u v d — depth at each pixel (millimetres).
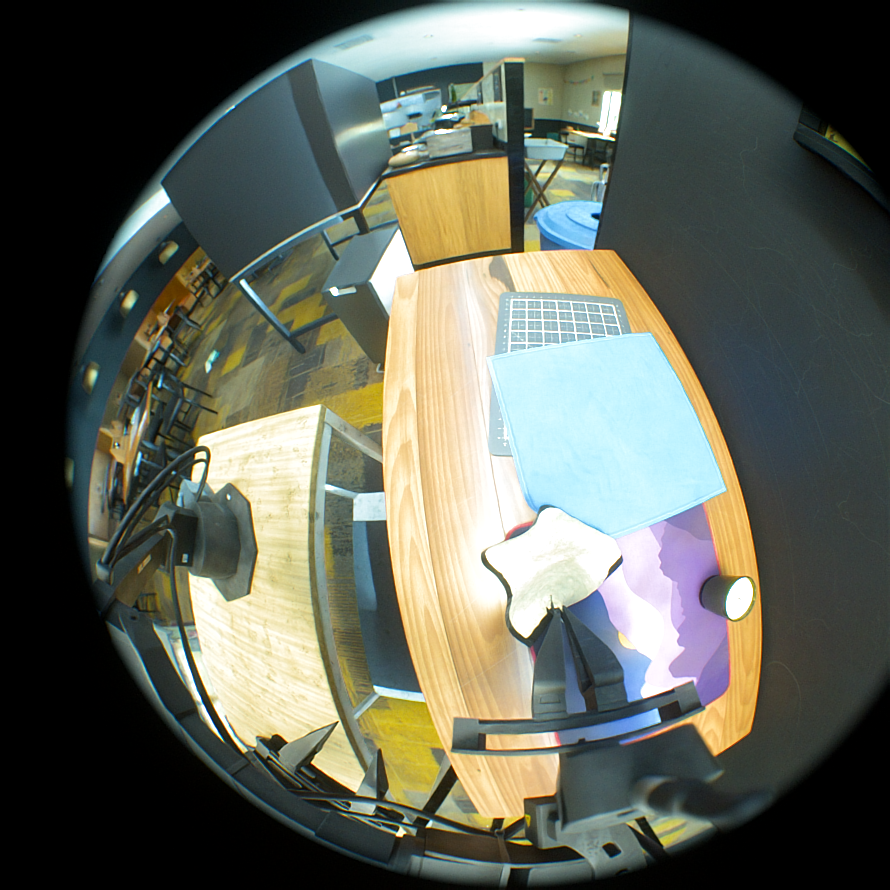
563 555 258
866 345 77
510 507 295
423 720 780
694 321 333
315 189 599
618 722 189
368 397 1387
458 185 1146
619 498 292
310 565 263
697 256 271
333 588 1024
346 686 821
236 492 282
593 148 2708
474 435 326
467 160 978
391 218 2317
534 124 3749
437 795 163
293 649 212
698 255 268
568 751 65
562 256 458
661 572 260
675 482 296
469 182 1140
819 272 102
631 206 357
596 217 1008
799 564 179
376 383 1418
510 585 262
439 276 442
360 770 132
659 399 338
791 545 198
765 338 211
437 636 243
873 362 73
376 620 776
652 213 315
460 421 333
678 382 348
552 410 331
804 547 175
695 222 240
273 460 310
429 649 237
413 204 1199
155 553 85
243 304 2035
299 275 2031
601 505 290
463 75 1906
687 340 364
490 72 511
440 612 254
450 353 371
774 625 196
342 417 1349
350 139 524
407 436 327
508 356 361
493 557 250
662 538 274
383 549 874
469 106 1530
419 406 342
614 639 236
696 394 342
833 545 131
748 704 159
